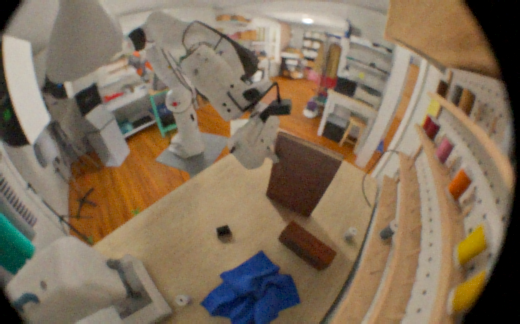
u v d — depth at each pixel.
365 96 1.604
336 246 0.361
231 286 0.277
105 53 0.122
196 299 0.269
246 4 2.210
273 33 4.296
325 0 1.315
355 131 2.293
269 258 0.356
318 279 0.299
